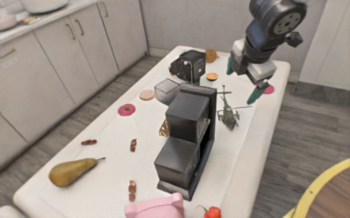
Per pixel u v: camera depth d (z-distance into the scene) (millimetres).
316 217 338
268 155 1440
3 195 1377
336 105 1740
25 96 1480
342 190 367
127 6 2108
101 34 1923
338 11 1320
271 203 1198
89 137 759
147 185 597
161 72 1052
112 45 2083
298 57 1859
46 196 597
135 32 2332
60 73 1673
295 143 1494
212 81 935
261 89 482
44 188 617
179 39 2344
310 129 1576
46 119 1680
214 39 2137
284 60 1938
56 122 1847
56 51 1590
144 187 593
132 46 2356
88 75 1928
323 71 1623
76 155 702
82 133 778
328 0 1306
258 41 394
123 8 2068
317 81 1698
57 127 1843
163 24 2313
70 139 1719
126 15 2133
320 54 1550
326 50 1513
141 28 2403
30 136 1599
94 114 1931
